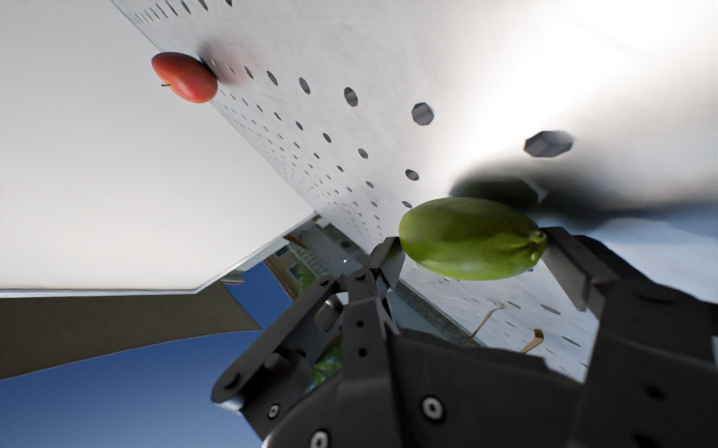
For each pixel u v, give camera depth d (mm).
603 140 51
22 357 762
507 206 78
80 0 307
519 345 322
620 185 56
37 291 576
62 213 484
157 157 515
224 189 703
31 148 384
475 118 69
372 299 64
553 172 66
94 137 423
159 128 475
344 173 220
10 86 325
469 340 205
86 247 573
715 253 54
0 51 299
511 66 52
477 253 70
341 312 89
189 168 582
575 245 64
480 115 67
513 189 82
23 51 310
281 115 207
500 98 59
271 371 60
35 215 458
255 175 737
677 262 62
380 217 268
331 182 298
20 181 406
